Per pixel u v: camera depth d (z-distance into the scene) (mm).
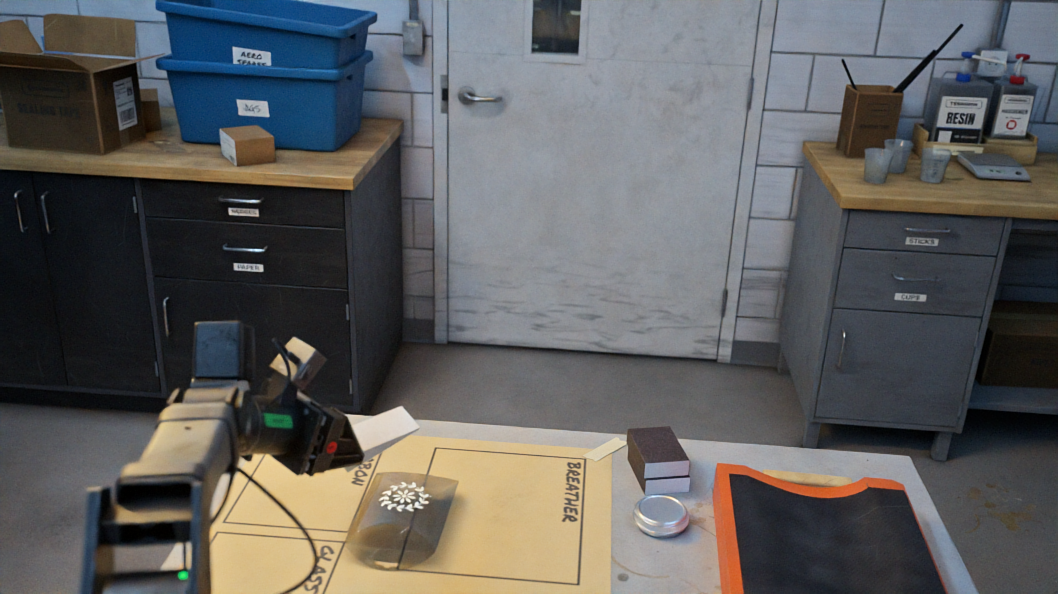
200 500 701
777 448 1594
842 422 3206
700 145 3527
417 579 1272
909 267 2977
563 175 3614
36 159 2962
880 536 1296
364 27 3128
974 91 3210
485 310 3857
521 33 3427
